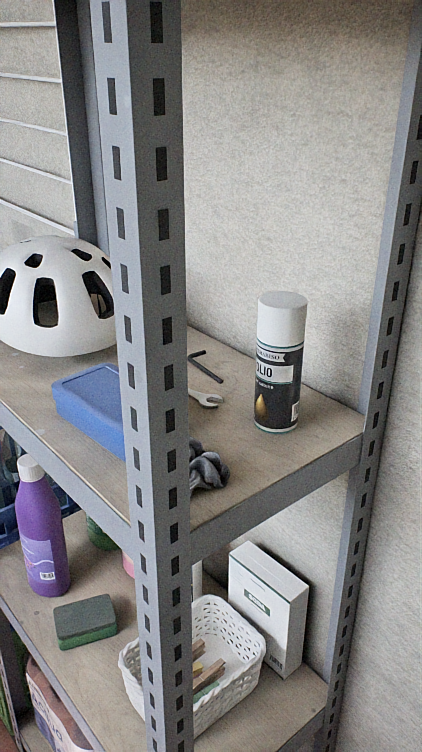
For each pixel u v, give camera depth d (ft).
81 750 3.740
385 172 2.015
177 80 1.226
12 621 3.546
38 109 3.677
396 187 1.977
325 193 2.227
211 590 3.634
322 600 2.984
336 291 2.326
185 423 1.608
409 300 2.091
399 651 2.670
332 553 2.817
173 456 1.623
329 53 2.043
